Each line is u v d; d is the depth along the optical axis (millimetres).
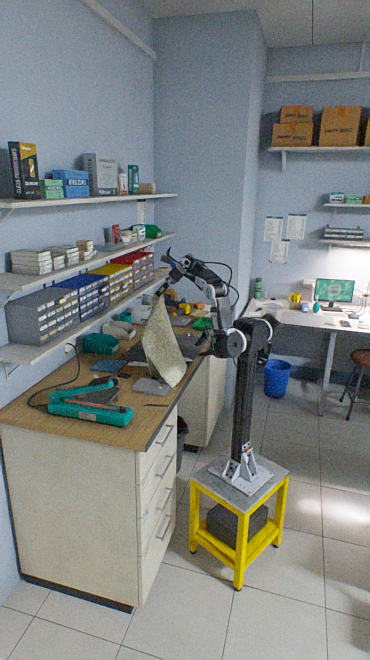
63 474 1599
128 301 2259
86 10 1911
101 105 2132
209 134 2753
